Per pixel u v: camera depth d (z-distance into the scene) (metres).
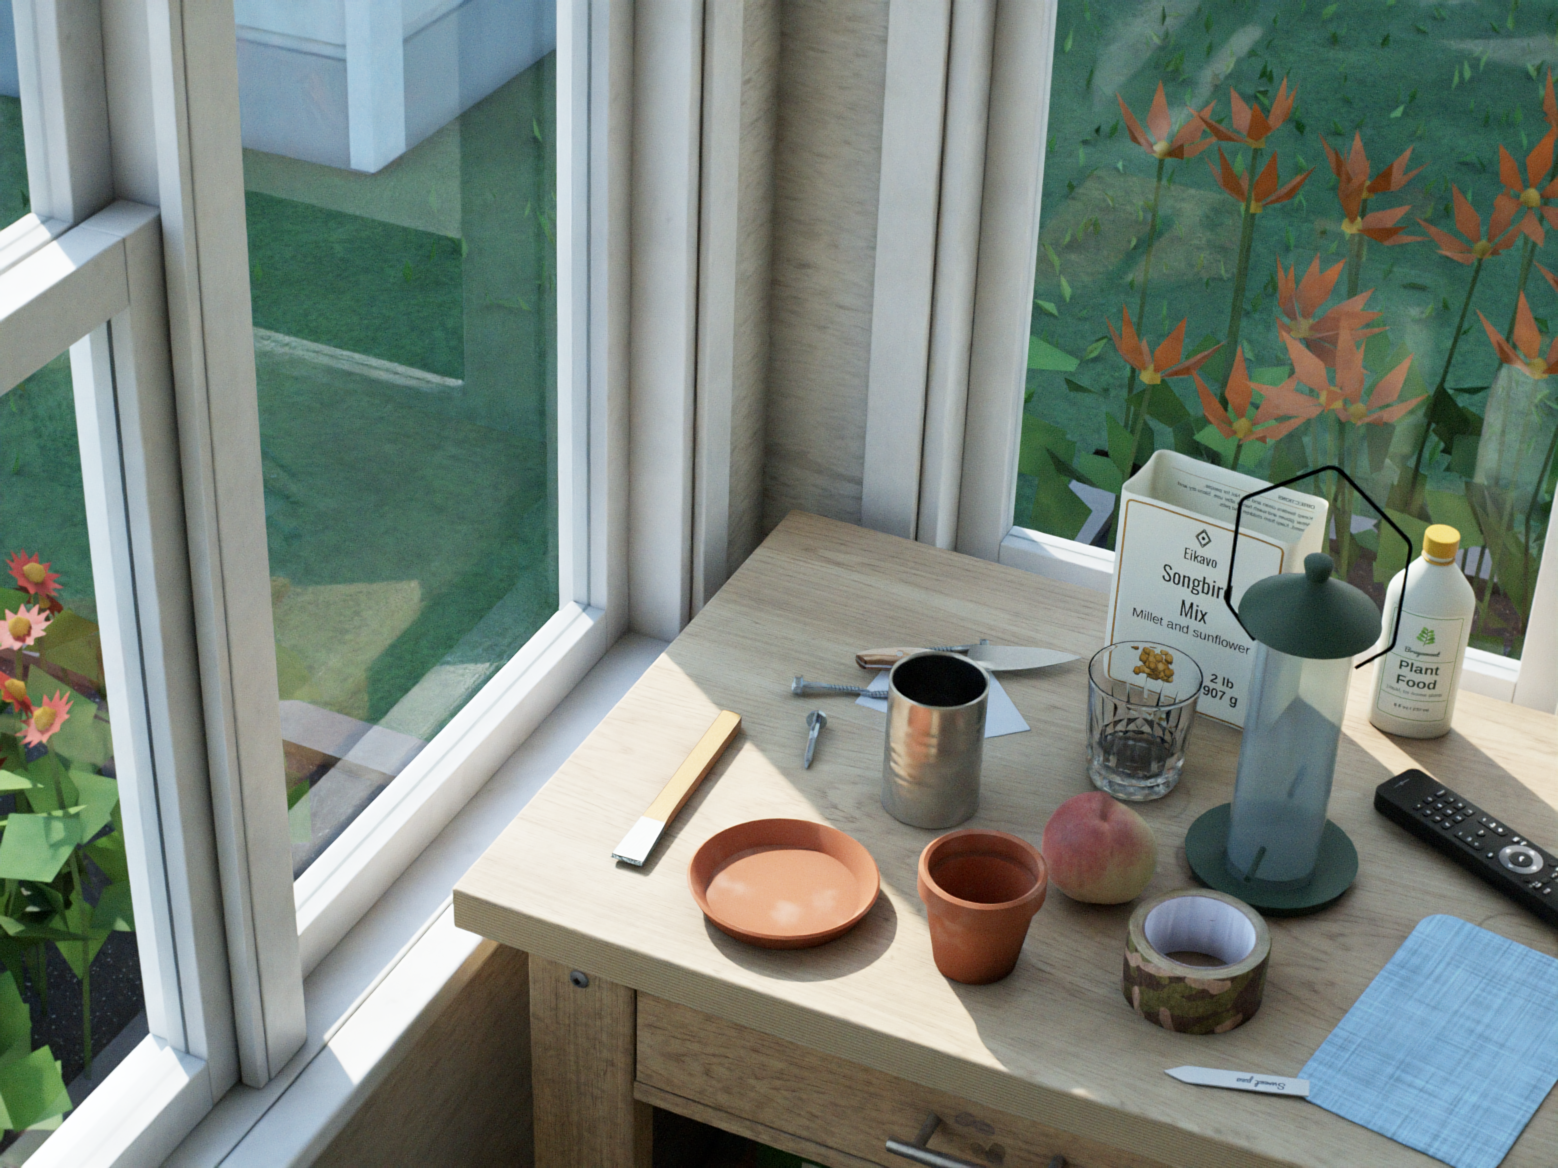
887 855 2.105
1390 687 2.232
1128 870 2.022
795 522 2.496
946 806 2.124
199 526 1.745
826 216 2.414
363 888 2.153
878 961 2.004
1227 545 2.178
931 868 1.987
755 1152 2.742
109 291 1.612
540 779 2.320
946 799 2.120
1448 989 1.988
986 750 2.220
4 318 1.526
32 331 1.552
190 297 1.659
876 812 2.149
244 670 1.827
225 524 1.759
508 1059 2.372
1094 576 2.537
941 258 2.386
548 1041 2.154
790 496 2.576
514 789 2.308
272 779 1.898
